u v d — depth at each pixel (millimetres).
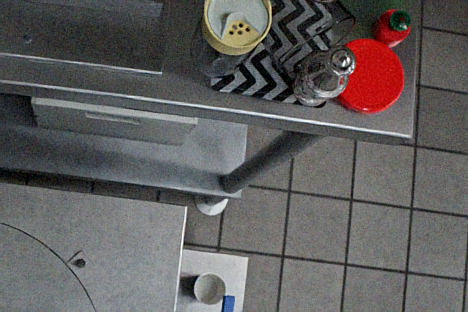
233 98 647
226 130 1336
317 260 1531
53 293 604
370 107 636
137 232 916
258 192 1546
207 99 647
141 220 918
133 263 912
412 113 646
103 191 1547
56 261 607
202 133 1336
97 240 915
